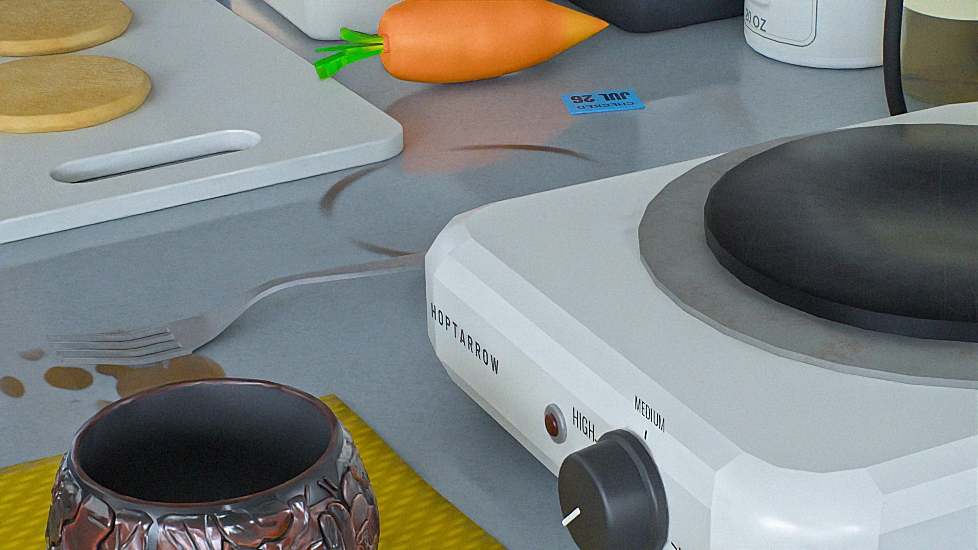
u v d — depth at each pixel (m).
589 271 0.646
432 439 0.685
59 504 0.552
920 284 0.604
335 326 0.762
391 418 0.698
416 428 0.692
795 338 0.592
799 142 0.708
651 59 1.022
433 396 0.712
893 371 0.575
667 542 0.565
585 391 0.594
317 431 0.588
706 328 0.608
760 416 0.559
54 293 0.794
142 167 0.907
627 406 0.577
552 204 0.694
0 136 0.919
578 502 0.571
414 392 0.715
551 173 0.891
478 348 0.654
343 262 0.813
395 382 0.722
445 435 0.687
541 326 0.619
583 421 0.596
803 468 0.534
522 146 0.919
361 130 0.915
